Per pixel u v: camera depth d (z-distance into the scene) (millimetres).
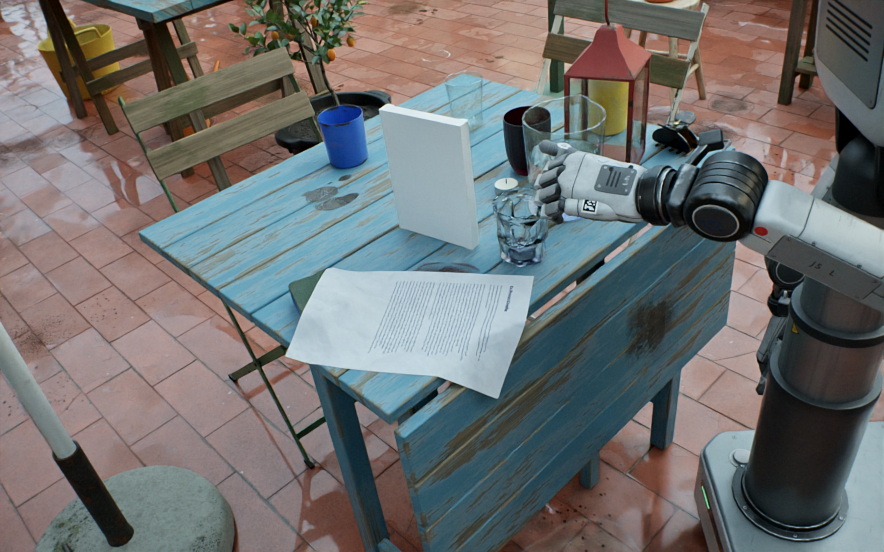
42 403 1290
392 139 1066
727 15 3866
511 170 1278
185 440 1861
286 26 2301
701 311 1352
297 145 2397
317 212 1236
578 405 1138
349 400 1155
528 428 1053
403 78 3632
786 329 1078
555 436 1120
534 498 1143
